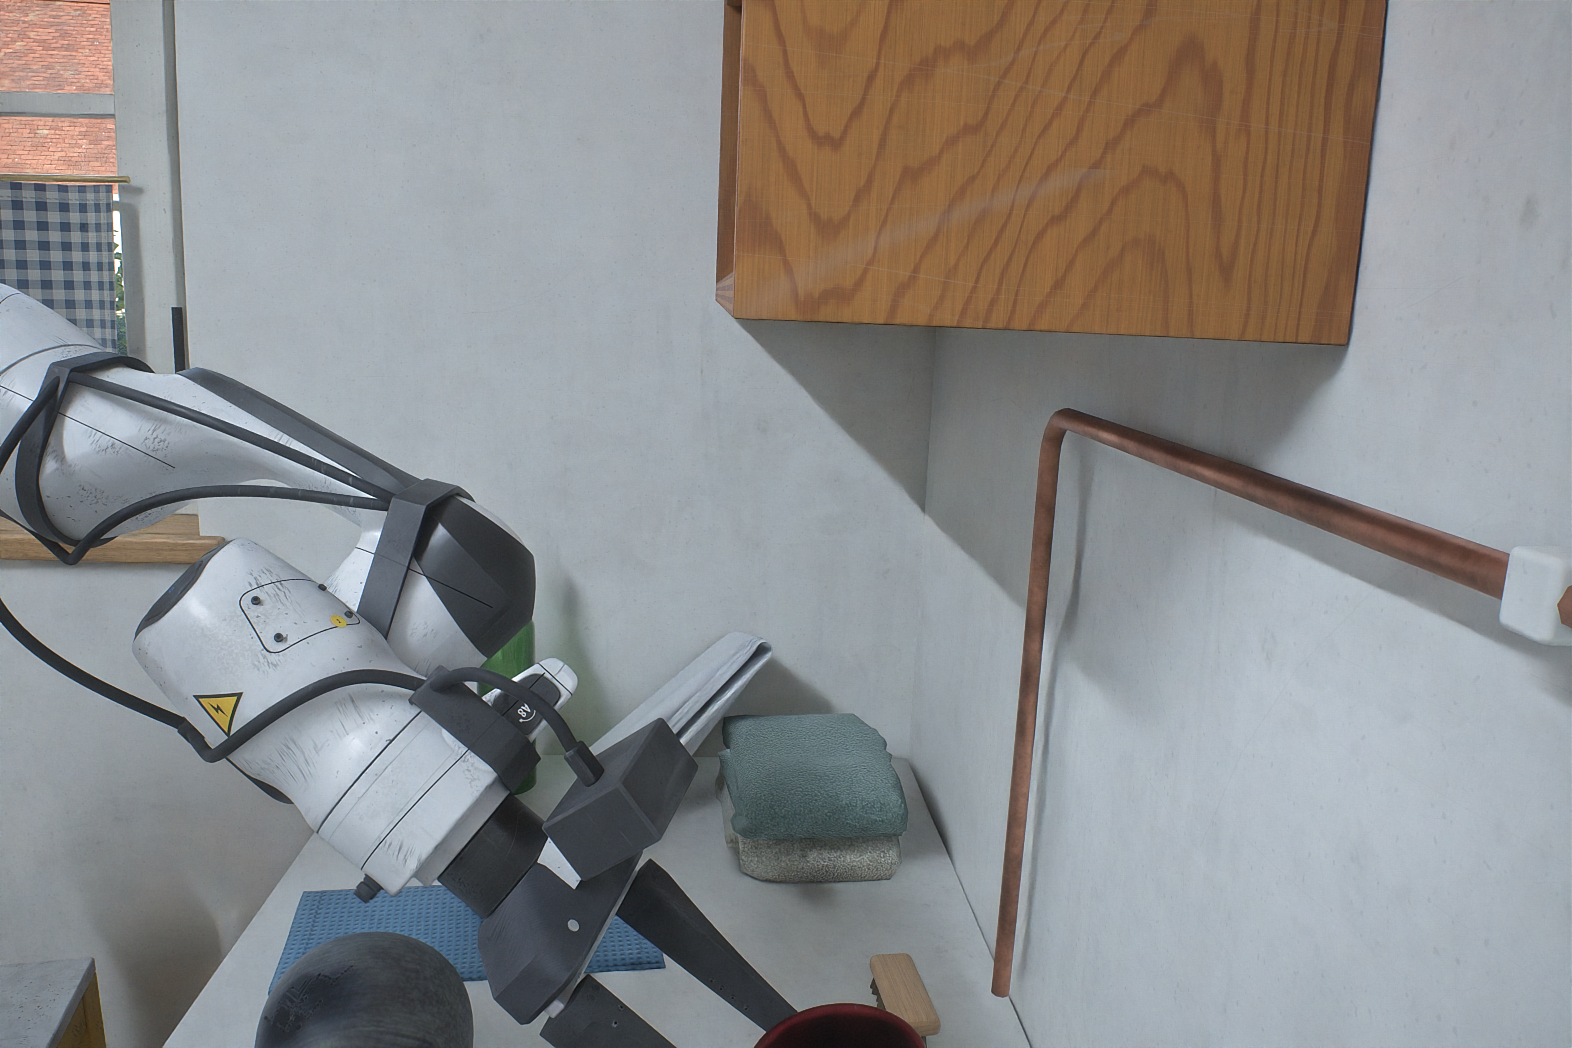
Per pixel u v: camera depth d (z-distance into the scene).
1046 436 0.726
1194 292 0.419
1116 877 0.656
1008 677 0.900
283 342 1.165
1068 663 0.755
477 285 1.169
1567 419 0.316
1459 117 0.365
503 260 1.166
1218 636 0.536
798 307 0.409
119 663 1.220
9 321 0.630
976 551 1.015
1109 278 0.415
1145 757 0.620
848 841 1.022
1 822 1.246
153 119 1.186
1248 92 0.405
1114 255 0.414
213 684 0.483
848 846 1.019
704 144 1.158
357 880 0.986
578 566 1.237
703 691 1.140
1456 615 0.363
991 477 0.969
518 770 0.518
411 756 0.492
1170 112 0.405
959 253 0.409
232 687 0.482
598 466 1.217
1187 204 0.412
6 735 1.226
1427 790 0.375
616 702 1.272
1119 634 0.664
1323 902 0.436
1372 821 0.406
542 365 1.191
